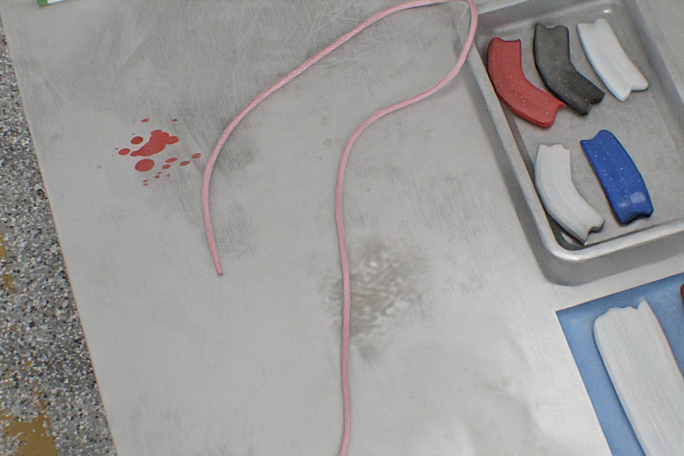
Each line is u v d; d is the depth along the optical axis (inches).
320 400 49.54
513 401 49.39
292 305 50.88
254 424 49.26
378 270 51.32
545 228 50.57
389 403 49.45
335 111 53.76
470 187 52.47
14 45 55.13
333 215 52.16
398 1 55.52
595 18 54.89
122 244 51.89
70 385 83.79
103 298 51.11
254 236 51.91
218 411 49.46
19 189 88.65
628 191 51.68
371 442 48.94
